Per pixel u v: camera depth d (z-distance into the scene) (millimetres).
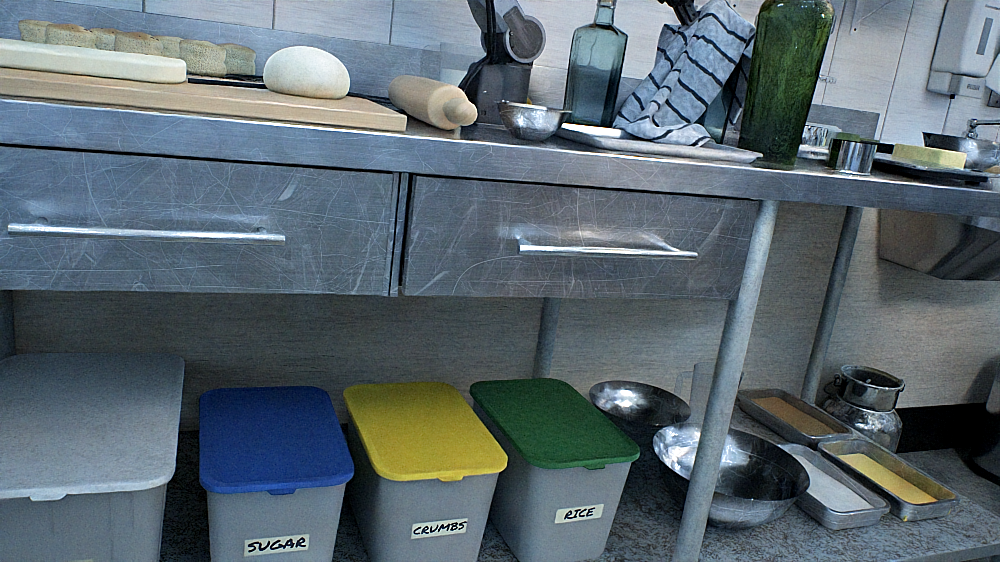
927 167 1169
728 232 992
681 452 1527
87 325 1406
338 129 767
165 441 977
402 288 866
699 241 980
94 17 1244
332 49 1389
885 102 1909
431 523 1102
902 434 2308
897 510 1499
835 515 1406
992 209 1136
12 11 1202
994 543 1454
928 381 2288
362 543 1213
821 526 1438
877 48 1852
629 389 1788
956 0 1852
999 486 2190
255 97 794
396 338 1632
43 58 769
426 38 1466
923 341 2228
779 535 1390
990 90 2026
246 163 759
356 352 1609
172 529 1185
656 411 1762
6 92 684
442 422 1219
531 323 1739
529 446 1177
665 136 1108
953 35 1858
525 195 875
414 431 1177
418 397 1298
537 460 1133
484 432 1200
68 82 699
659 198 940
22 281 717
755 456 1512
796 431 1748
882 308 2127
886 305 2129
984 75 1880
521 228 885
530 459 1138
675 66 1167
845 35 1807
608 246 934
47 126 676
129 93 718
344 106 829
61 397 1053
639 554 1279
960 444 2426
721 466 1531
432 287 867
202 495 1283
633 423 1585
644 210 937
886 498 1523
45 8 1216
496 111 1053
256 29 1335
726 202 977
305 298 1537
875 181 1038
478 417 1251
